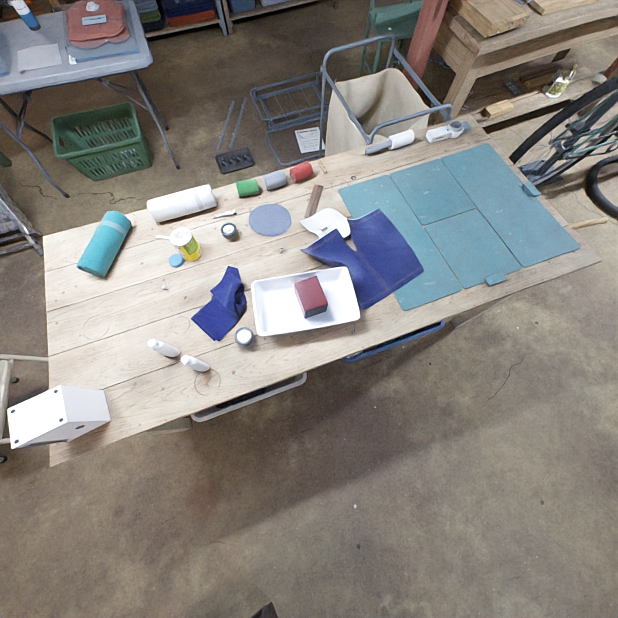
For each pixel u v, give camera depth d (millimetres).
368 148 1182
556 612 1290
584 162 2241
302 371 880
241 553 1377
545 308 1807
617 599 1302
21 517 1456
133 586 1346
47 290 1001
